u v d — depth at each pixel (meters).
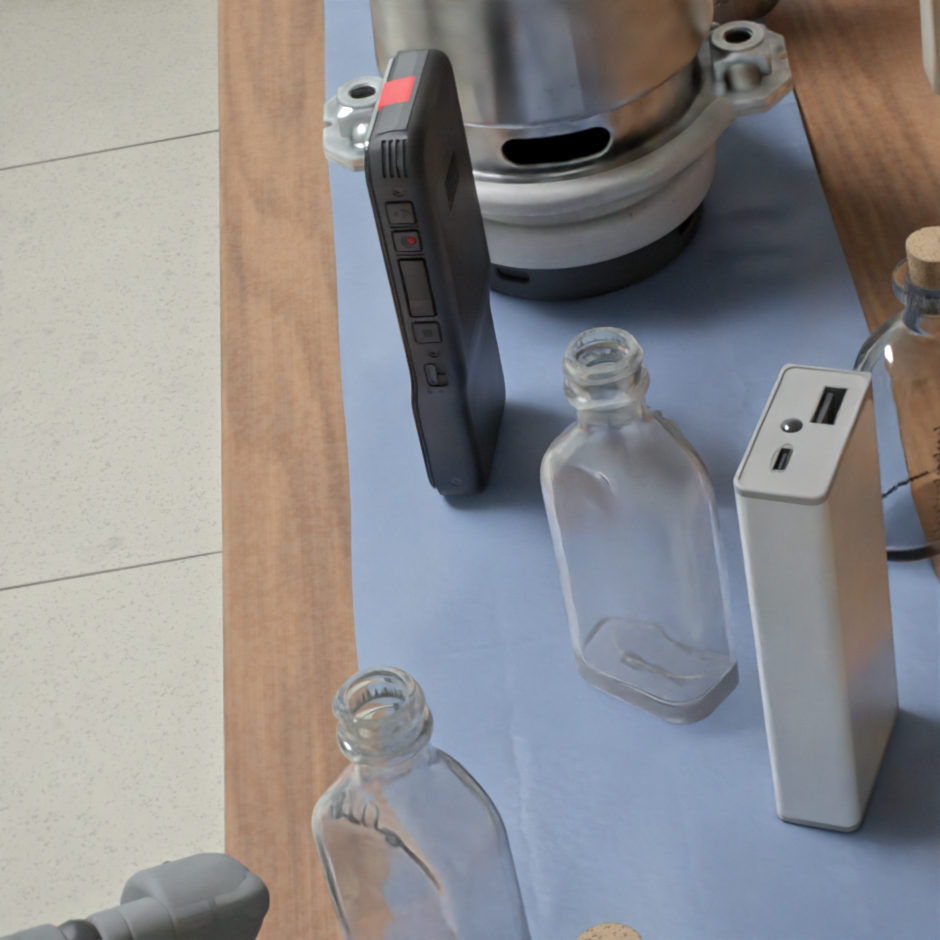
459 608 0.715
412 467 0.763
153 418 2.227
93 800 1.908
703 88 0.792
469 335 0.716
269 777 0.682
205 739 1.936
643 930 0.624
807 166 0.836
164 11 2.725
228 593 0.738
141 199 2.474
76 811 1.903
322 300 0.831
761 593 0.591
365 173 0.670
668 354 0.780
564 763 0.668
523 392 0.780
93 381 2.278
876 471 0.607
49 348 2.323
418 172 0.668
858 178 0.835
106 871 1.855
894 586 0.696
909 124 0.852
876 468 0.606
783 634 0.597
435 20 0.741
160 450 2.194
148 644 2.021
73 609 2.064
